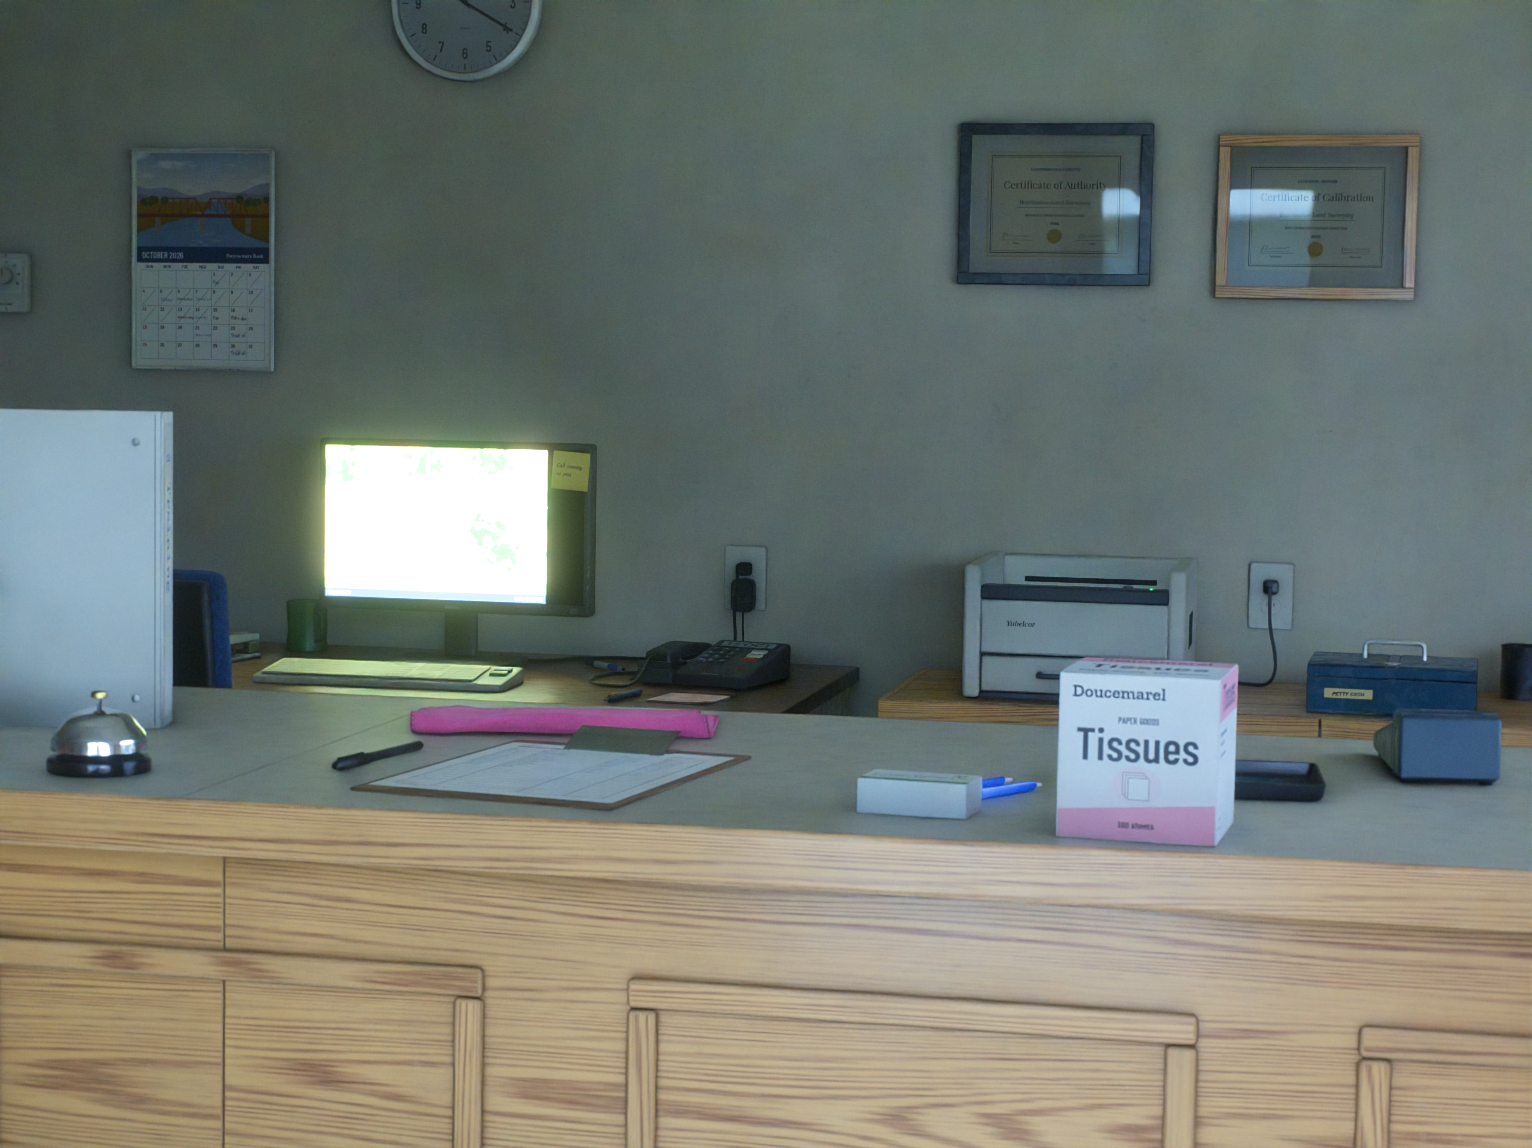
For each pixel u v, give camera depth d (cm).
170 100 545.4
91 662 254.5
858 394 521.2
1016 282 511.7
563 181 530.0
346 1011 223.7
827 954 215.1
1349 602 505.2
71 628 254.2
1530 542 497.8
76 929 228.1
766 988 215.7
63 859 227.9
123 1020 227.9
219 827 214.3
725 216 524.0
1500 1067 205.0
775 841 205.2
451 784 222.8
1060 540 515.3
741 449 526.6
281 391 545.0
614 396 531.1
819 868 204.6
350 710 271.1
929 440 519.0
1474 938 204.7
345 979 222.7
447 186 534.9
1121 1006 210.6
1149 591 464.6
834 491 523.5
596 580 534.5
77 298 552.5
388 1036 223.1
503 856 209.7
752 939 216.2
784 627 527.5
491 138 532.4
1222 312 506.1
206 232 544.8
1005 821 211.6
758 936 216.1
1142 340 509.5
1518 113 492.8
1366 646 472.1
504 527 504.9
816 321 521.8
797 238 521.4
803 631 526.7
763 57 520.2
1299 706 471.3
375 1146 224.1
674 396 528.6
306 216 541.3
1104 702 203.3
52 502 253.2
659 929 217.7
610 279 529.5
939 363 517.6
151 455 253.3
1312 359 503.4
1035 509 515.9
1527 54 491.7
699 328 526.6
